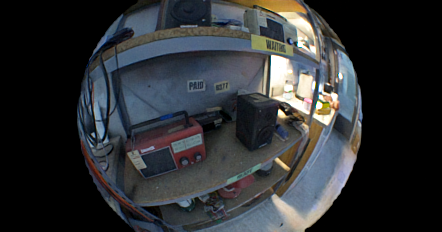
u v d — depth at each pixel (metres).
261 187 0.611
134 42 0.100
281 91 0.871
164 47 0.127
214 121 0.516
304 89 0.742
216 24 0.403
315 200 0.659
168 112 0.562
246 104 0.382
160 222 0.264
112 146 0.363
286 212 0.701
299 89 0.790
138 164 0.251
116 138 0.430
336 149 1.250
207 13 0.167
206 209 0.496
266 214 0.752
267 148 0.427
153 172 0.291
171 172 0.334
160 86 0.493
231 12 0.461
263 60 0.694
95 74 0.076
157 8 0.287
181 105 0.580
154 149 0.271
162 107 0.537
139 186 0.257
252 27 0.276
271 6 0.372
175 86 0.528
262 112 0.349
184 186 0.291
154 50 0.122
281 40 0.305
